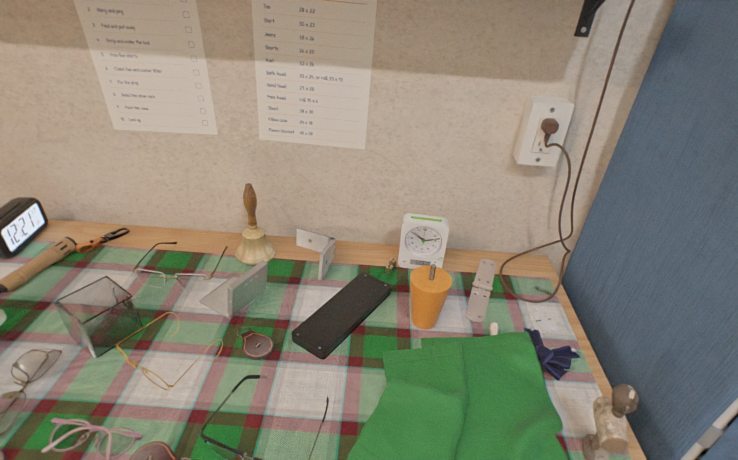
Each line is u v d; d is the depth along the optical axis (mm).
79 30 763
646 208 722
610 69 686
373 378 663
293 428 587
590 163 861
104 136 874
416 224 835
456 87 790
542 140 796
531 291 853
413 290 709
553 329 763
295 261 888
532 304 821
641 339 709
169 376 644
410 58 766
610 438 523
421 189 911
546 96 792
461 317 782
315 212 954
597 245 869
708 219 584
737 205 538
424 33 742
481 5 714
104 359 662
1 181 945
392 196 924
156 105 833
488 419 613
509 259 929
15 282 765
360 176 901
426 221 836
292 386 643
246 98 819
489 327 751
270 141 865
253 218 852
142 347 685
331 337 702
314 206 946
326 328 718
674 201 655
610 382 793
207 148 880
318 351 679
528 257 948
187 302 773
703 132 608
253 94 814
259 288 774
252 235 860
